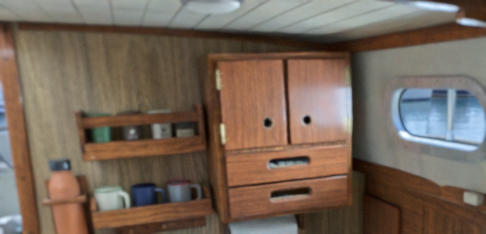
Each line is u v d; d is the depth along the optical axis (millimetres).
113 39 1419
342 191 1555
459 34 1070
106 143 1371
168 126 1472
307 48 1630
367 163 1658
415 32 1221
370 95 1522
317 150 1488
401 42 1279
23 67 1358
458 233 1344
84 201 1401
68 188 1390
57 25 1357
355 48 1490
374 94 1500
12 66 1338
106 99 1453
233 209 1441
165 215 1480
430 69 1219
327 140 1491
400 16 1064
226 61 1328
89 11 1147
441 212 1407
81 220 1437
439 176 1318
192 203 1500
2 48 1319
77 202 1395
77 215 1422
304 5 1001
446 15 1016
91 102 1441
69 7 1089
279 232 1642
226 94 1348
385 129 1504
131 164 1525
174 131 1546
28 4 1051
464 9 811
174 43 1480
